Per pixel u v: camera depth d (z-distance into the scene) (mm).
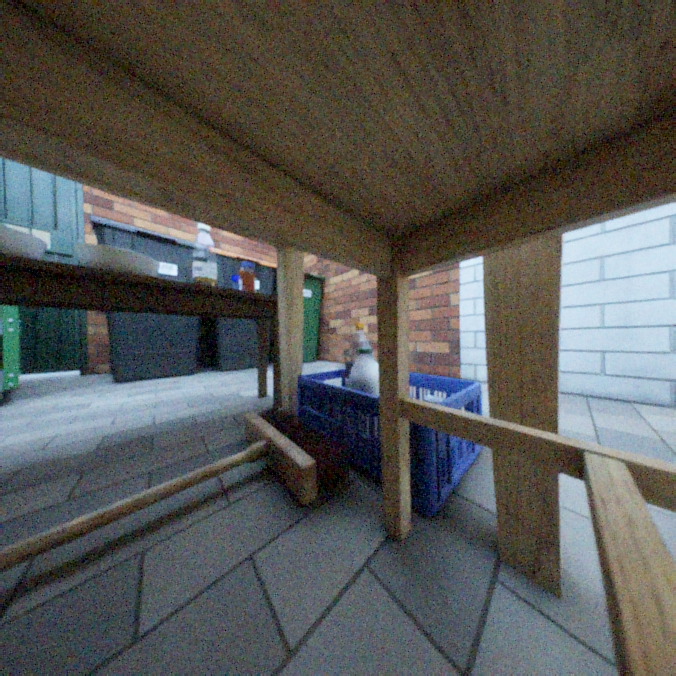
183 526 309
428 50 103
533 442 182
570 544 283
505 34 99
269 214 161
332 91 118
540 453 179
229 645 193
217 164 137
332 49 102
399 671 178
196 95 120
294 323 689
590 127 144
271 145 148
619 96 127
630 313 867
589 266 942
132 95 111
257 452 415
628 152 148
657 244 826
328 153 155
